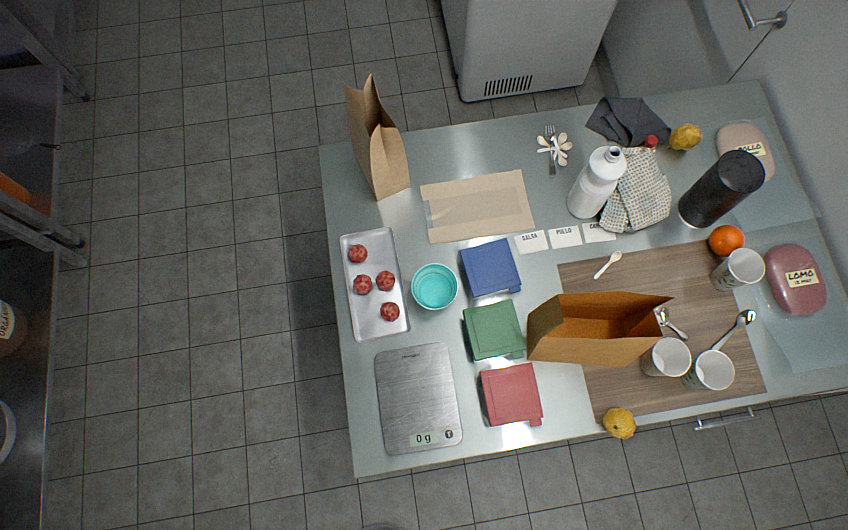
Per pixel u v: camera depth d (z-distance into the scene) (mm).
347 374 1209
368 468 1148
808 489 1969
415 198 1341
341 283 1274
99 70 2526
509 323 1182
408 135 1396
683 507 1951
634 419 1179
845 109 1213
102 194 2331
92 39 2580
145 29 2598
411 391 1180
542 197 1342
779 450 2011
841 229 1276
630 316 1198
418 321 1246
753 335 1236
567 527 1931
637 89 2179
